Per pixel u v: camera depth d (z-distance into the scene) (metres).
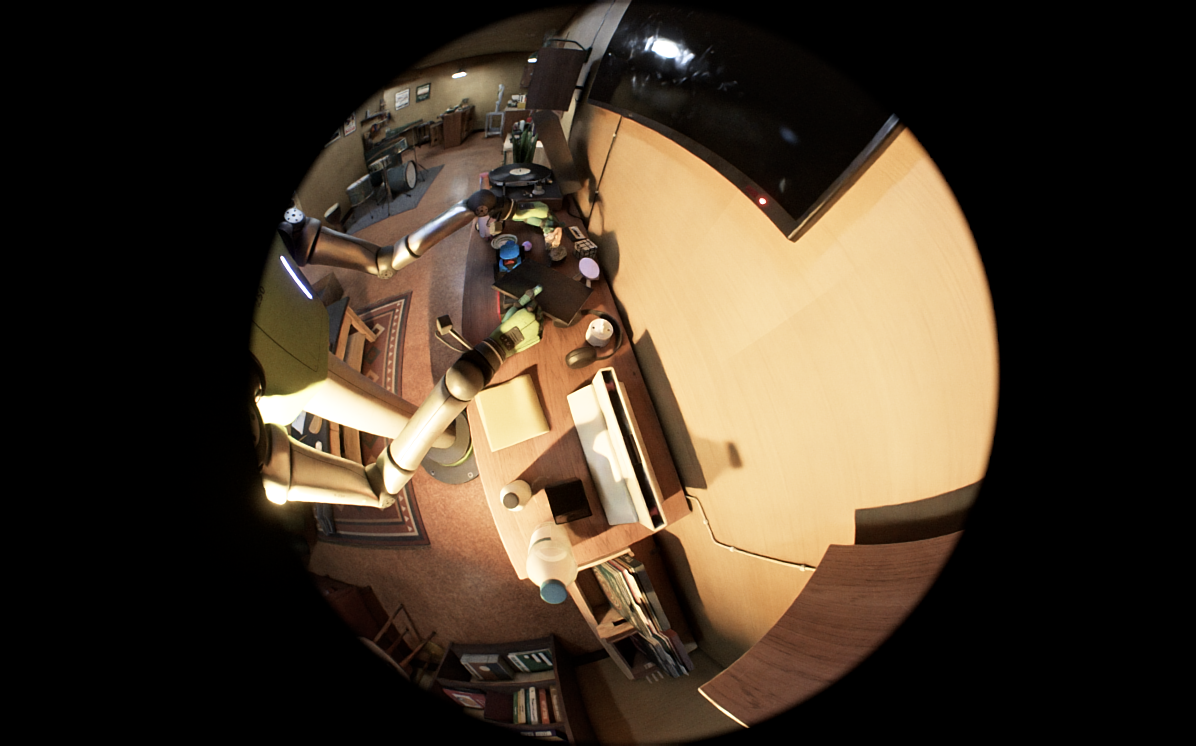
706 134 0.179
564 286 0.577
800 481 0.250
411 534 0.698
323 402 0.173
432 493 0.866
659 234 0.442
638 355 0.658
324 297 0.638
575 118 0.678
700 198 0.311
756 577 0.319
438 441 0.765
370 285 1.063
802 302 0.219
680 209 0.362
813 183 0.109
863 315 0.148
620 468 0.463
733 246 0.291
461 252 1.473
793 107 0.068
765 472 0.314
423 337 1.151
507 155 0.973
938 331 0.062
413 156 1.921
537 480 0.452
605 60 0.224
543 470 0.464
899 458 0.110
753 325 0.300
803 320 0.224
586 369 0.589
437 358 1.149
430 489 0.870
